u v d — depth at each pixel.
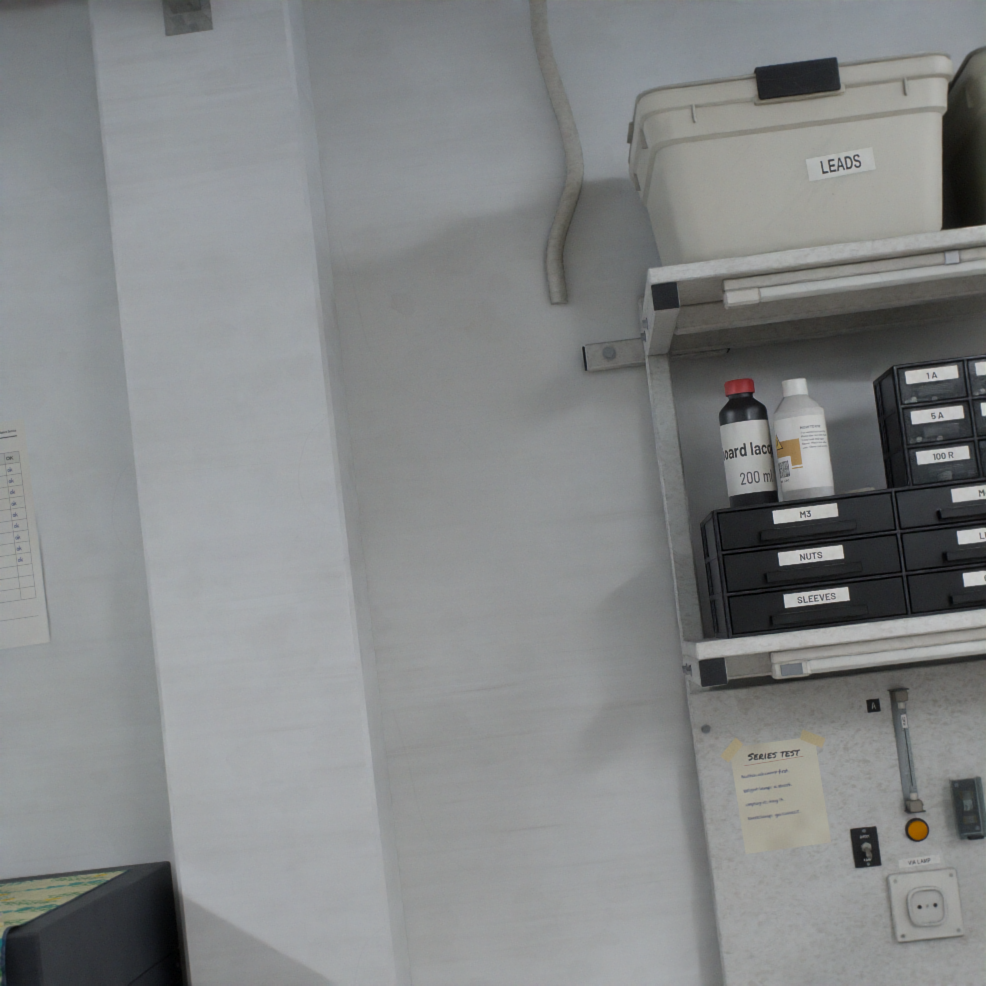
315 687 2.097
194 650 2.109
